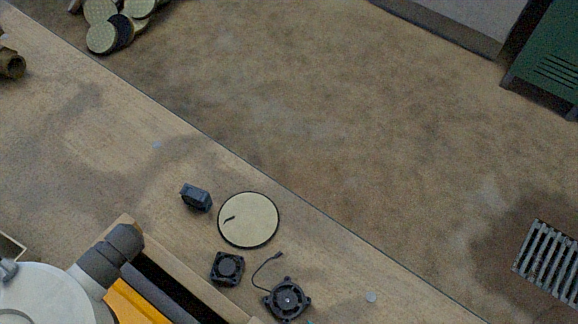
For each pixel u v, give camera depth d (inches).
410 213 59.18
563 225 58.39
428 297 18.56
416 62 72.93
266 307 18.33
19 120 23.10
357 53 73.91
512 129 66.19
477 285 54.33
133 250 10.41
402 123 66.67
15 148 22.22
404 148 64.40
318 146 64.52
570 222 58.62
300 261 19.33
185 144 22.38
